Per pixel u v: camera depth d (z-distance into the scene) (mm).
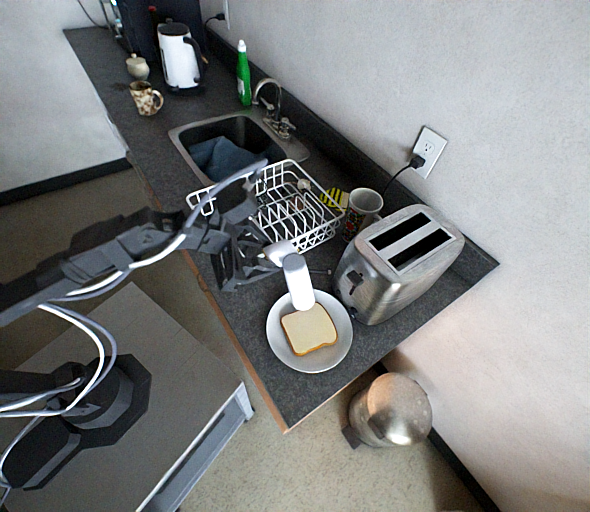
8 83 1575
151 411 696
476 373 936
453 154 692
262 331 667
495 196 653
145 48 1335
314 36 899
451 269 811
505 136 587
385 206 928
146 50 1343
